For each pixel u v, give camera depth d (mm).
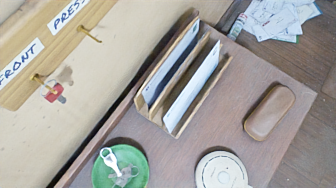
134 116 661
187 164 634
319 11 1717
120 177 601
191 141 650
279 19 1665
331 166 1432
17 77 282
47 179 597
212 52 604
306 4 1722
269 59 1602
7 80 272
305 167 1423
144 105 658
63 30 302
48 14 267
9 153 394
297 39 1650
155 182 618
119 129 649
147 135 649
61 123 486
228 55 726
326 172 1421
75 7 296
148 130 652
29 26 255
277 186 1385
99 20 356
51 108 421
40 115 405
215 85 698
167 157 636
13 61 263
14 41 250
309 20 1699
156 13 576
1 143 361
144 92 569
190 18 702
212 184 586
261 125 631
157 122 648
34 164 491
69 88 434
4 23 244
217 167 598
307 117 1506
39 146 465
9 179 442
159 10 581
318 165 1430
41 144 467
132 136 646
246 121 648
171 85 594
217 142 653
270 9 1685
